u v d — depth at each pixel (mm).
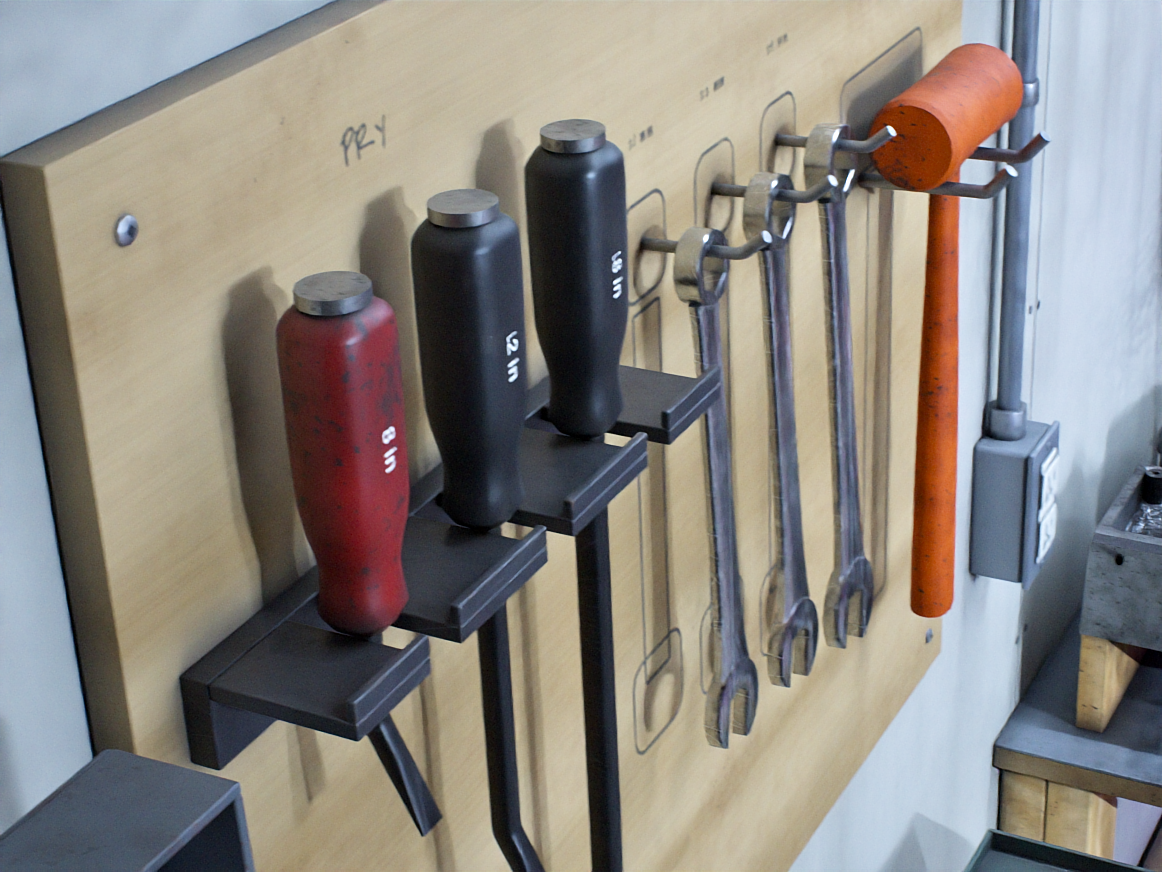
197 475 721
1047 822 1804
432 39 802
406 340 823
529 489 837
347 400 698
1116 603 1723
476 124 841
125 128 659
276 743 791
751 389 1134
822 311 1206
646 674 1076
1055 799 1791
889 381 1327
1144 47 1824
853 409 1159
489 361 772
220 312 716
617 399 875
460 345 769
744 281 1101
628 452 845
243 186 716
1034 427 1600
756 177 1030
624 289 854
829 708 1333
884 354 1311
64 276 645
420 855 902
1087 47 1668
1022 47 1461
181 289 696
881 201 1260
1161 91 1904
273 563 769
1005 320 1549
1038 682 1849
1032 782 1795
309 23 751
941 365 1268
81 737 723
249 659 737
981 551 1611
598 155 822
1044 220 1645
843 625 1182
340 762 833
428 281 764
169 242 687
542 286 843
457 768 918
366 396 702
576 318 842
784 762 1278
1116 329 1908
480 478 797
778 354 1060
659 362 1027
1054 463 1592
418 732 883
